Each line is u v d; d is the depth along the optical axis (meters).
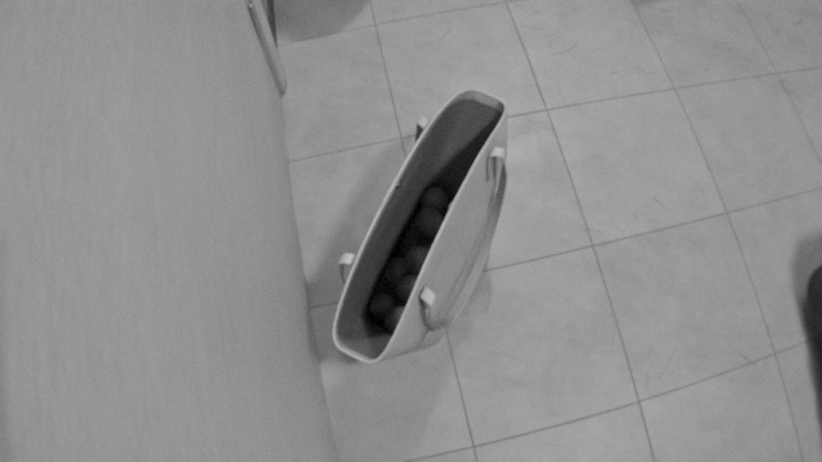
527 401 1.071
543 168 1.244
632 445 1.035
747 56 1.358
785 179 1.231
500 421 1.059
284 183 1.141
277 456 0.630
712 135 1.272
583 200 1.217
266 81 1.142
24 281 0.239
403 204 1.015
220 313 0.558
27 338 0.231
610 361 1.095
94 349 0.295
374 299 1.102
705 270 1.157
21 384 0.216
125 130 0.402
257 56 1.080
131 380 0.332
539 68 1.337
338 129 1.284
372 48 1.363
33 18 0.275
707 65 1.345
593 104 1.301
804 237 1.178
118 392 0.311
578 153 1.256
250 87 0.956
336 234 1.196
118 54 0.404
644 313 1.128
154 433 0.343
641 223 1.196
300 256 1.157
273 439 0.633
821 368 1.070
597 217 1.203
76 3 0.334
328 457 0.937
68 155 0.307
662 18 1.397
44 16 0.289
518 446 1.041
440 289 0.949
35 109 0.272
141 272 0.388
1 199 0.230
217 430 0.464
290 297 0.955
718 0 1.426
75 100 0.324
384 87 1.322
